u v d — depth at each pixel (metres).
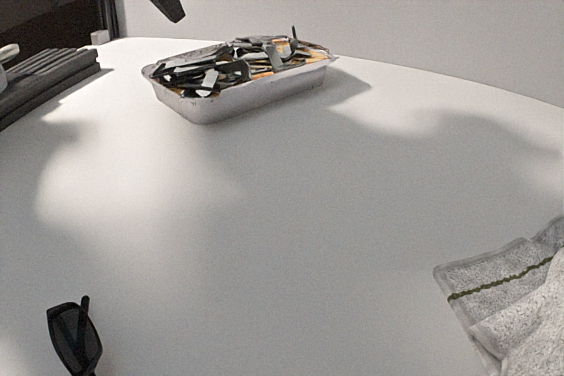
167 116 0.432
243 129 0.404
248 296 0.237
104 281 0.243
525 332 0.170
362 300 0.233
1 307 0.216
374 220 0.291
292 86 0.458
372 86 0.497
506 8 0.442
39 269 0.248
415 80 0.520
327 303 0.232
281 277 0.249
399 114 0.432
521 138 0.397
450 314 0.221
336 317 0.224
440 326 0.214
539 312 0.167
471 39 0.496
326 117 0.424
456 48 0.514
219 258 0.262
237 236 0.279
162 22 0.691
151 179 0.335
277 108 0.442
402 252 0.264
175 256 0.263
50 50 0.586
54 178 0.339
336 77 0.520
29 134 0.415
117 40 0.729
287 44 0.541
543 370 0.135
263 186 0.326
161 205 0.307
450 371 0.189
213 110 0.400
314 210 0.301
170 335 0.213
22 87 0.430
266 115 0.428
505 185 0.325
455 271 0.243
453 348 0.201
